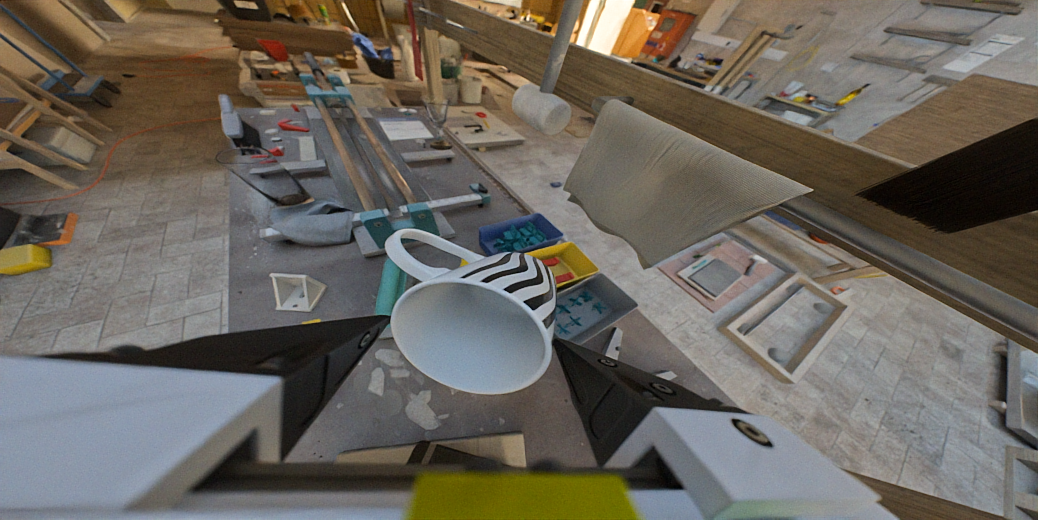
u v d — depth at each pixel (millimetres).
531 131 2799
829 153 178
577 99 338
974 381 1369
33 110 1336
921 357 1427
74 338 865
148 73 2287
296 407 51
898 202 138
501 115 2991
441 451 261
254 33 2454
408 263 103
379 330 96
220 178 1511
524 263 136
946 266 127
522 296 88
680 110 243
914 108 1157
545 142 2653
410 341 113
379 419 288
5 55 1631
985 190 118
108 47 2533
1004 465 1079
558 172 2244
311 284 352
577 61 312
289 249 424
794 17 2990
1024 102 968
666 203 234
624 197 258
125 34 2844
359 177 418
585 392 87
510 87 3892
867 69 2748
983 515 226
